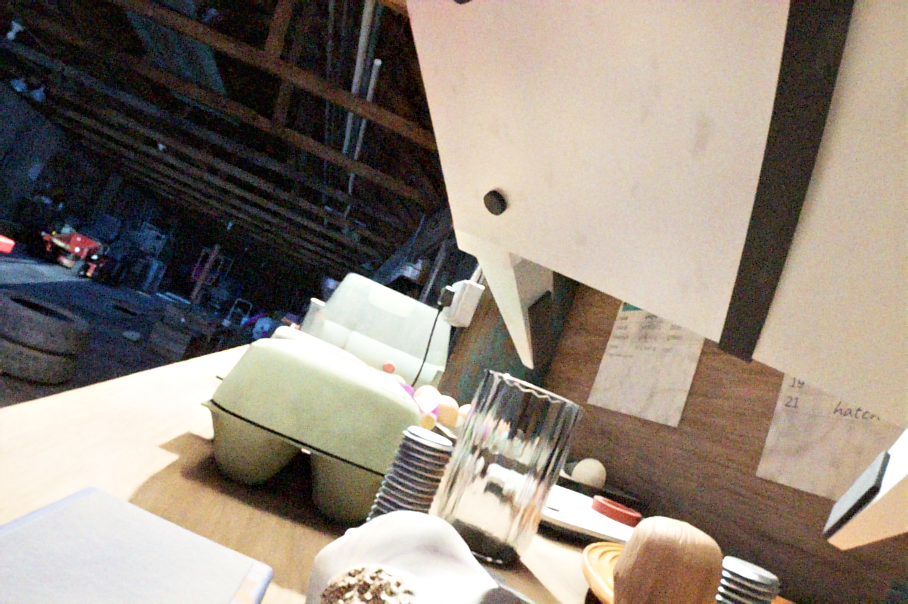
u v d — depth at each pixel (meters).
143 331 5.242
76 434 0.180
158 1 2.824
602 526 0.383
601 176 0.084
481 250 0.143
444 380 0.997
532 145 0.092
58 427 0.177
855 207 0.055
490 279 0.156
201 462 0.220
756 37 0.053
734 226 0.070
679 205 0.076
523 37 0.078
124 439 0.201
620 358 0.820
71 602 0.078
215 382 0.414
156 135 6.054
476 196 0.115
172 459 0.206
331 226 11.384
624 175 0.080
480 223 0.120
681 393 0.647
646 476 0.642
